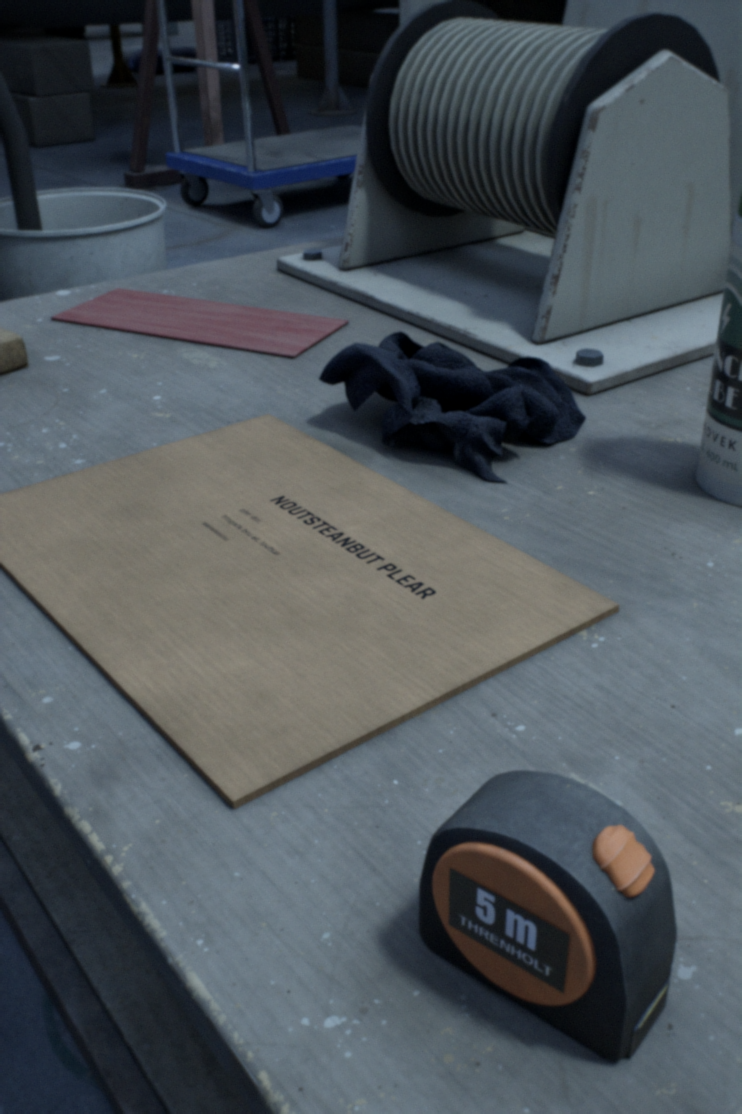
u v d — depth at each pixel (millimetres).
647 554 557
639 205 796
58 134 4471
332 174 3255
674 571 543
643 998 303
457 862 311
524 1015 325
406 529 575
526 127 794
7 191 3728
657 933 303
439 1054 314
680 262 849
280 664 473
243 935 352
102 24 5081
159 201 2039
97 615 508
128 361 815
